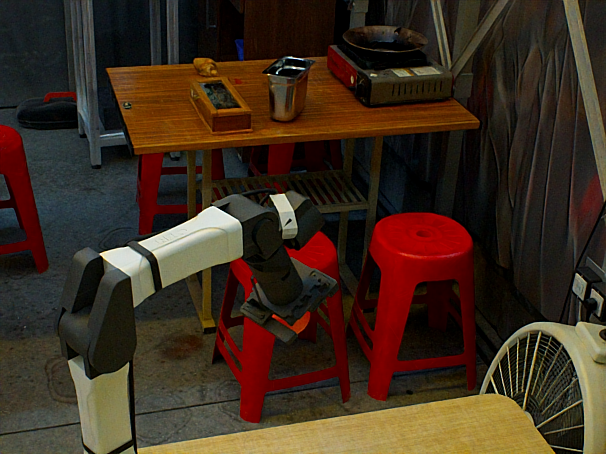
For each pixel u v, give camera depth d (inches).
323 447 62.81
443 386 117.63
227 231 48.92
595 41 193.28
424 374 119.58
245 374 108.86
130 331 46.05
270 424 110.03
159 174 142.64
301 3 155.14
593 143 93.98
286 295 54.49
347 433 64.12
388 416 65.84
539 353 86.02
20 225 146.61
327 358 121.59
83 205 154.72
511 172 140.33
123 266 45.66
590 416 76.94
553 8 126.03
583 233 153.98
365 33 126.48
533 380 93.12
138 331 124.89
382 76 116.34
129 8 187.00
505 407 67.25
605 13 189.18
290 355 121.79
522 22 133.32
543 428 86.10
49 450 104.65
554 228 155.04
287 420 110.78
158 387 114.99
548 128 192.28
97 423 48.16
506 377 95.26
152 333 124.64
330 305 108.02
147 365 118.66
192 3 190.44
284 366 119.73
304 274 56.00
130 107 113.75
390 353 112.48
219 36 172.07
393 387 117.02
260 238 50.26
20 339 122.21
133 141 105.21
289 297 54.69
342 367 112.12
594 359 79.92
